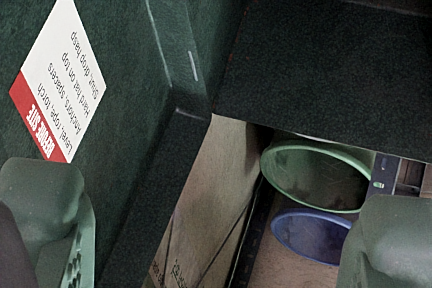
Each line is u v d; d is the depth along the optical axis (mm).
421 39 1489
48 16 1028
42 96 1061
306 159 2267
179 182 1428
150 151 1431
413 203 169
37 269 156
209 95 1450
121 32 1221
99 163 1261
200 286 2266
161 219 1403
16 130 1025
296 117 1451
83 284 175
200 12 1324
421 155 1395
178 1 1240
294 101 1465
